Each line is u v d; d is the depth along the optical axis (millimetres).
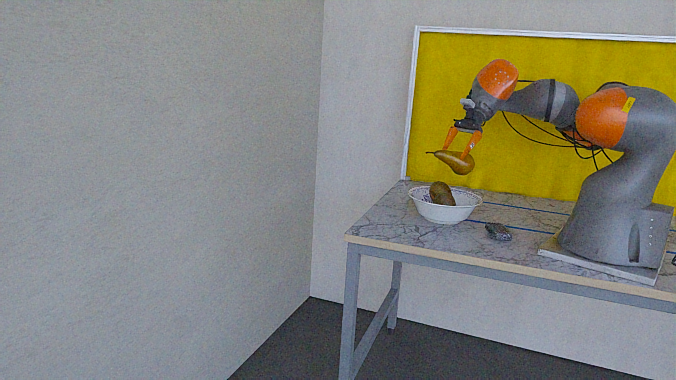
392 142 2208
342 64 2213
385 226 1512
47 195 1038
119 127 1193
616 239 1273
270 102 1864
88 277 1173
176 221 1448
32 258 1027
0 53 904
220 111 1572
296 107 2077
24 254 1009
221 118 1583
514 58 1875
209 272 1650
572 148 1881
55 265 1082
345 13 2157
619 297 1229
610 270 1256
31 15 948
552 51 1826
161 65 1295
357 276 1472
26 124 971
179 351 1558
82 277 1156
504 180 1993
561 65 1830
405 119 2164
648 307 1212
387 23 2102
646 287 1197
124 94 1193
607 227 1282
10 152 949
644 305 1214
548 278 1267
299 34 2003
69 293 1128
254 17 1675
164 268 1429
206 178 1555
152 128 1299
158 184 1352
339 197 2363
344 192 2347
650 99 1214
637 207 1265
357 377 1945
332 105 2273
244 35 1635
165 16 1282
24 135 971
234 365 1907
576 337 2104
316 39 2161
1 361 996
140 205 1300
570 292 1266
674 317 1949
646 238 1269
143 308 1370
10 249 979
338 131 2290
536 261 1314
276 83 1886
